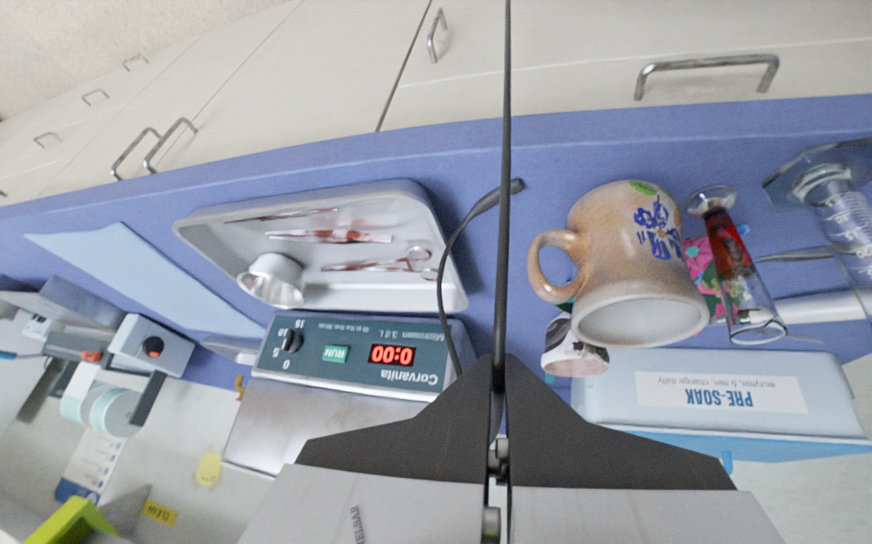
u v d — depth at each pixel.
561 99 0.307
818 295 0.276
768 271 0.276
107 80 1.031
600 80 0.309
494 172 0.245
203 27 1.032
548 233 0.220
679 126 0.197
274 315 0.516
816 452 0.364
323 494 0.055
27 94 1.366
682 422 0.386
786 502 0.490
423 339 0.432
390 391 0.407
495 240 0.312
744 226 0.232
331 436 0.071
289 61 0.557
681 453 0.056
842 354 0.380
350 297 0.424
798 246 0.243
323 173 0.274
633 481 0.053
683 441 0.399
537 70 0.344
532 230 0.291
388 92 0.395
